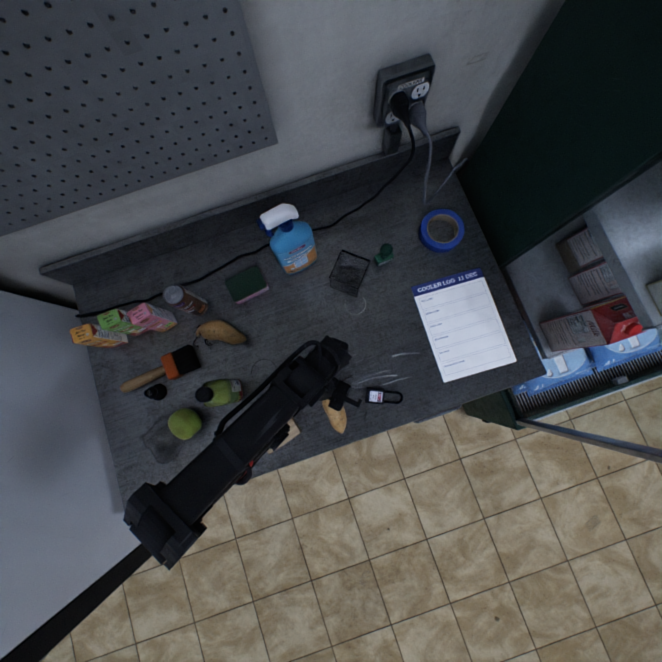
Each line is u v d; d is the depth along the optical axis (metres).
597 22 0.450
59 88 0.394
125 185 0.573
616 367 1.209
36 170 0.486
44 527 0.605
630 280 0.579
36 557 0.574
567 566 1.469
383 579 1.488
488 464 1.547
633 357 1.078
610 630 1.424
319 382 0.454
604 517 1.494
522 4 0.519
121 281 0.820
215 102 0.478
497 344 0.760
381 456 1.570
